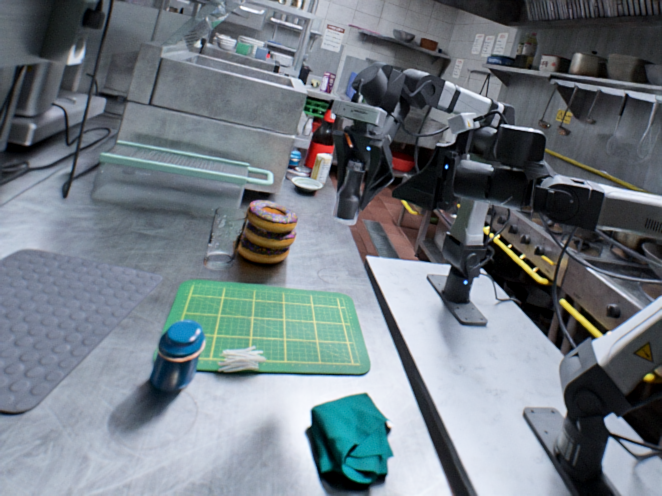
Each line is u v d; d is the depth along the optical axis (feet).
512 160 2.131
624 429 2.488
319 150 5.130
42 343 1.807
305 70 14.918
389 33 17.618
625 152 8.524
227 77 3.855
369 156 2.574
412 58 18.043
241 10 7.402
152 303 2.248
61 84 5.116
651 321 2.021
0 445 1.396
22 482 1.313
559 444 2.109
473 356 2.766
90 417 1.568
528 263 9.834
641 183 8.012
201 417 1.692
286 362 2.090
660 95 7.518
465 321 3.089
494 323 3.243
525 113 11.988
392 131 2.629
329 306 2.647
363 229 11.713
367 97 2.611
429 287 3.513
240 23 13.760
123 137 3.642
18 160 3.428
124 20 3.918
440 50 17.922
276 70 8.121
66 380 1.685
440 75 18.467
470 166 2.233
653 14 8.505
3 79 3.111
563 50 11.143
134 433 1.556
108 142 4.394
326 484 1.572
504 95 13.251
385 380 2.176
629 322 2.117
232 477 1.502
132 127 3.656
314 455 1.670
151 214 3.175
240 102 3.911
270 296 2.578
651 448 1.959
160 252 2.727
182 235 3.006
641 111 8.421
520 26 12.796
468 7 12.931
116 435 1.531
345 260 3.324
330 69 16.998
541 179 2.113
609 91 7.933
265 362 2.052
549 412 2.399
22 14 2.345
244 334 2.198
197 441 1.593
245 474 1.525
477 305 3.443
